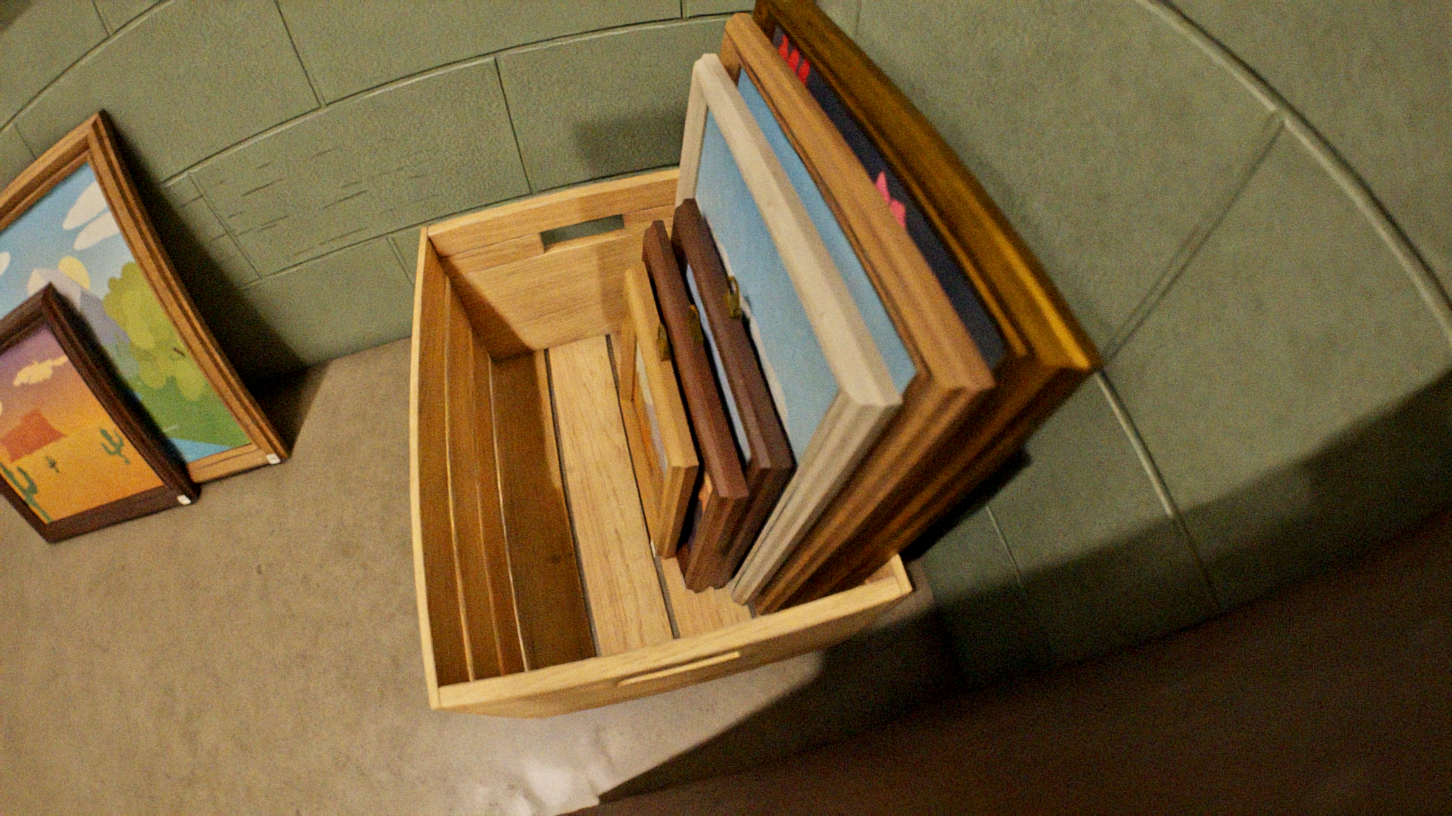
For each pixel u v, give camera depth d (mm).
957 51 371
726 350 446
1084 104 276
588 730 579
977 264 256
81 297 437
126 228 414
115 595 582
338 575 646
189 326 527
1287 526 203
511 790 539
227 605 607
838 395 334
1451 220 93
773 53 401
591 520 693
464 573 494
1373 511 152
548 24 507
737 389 429
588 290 740
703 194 549
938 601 650
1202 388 250
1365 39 102
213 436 654
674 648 388
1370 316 143
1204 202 219
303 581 637
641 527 691
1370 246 135
